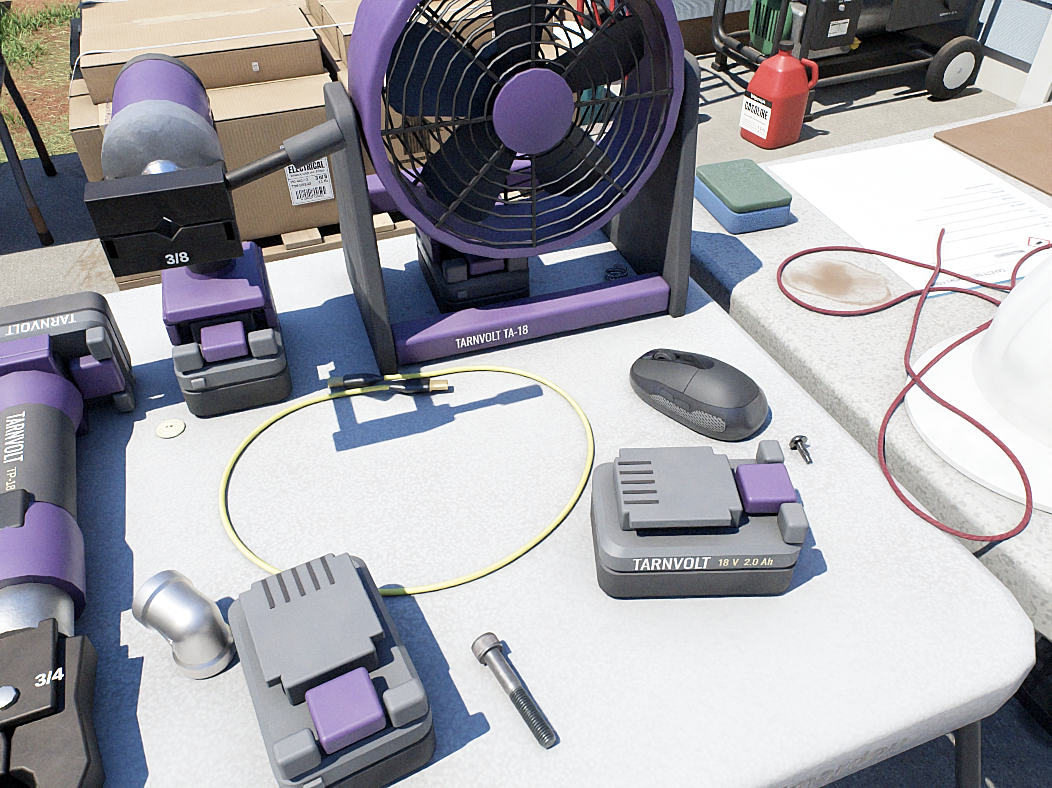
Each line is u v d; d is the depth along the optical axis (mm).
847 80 2824
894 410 644
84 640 459
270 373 639
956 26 3053
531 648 492
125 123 486
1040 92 2793
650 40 631
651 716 460
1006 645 491
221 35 2031
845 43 2802
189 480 599
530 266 807
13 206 2471
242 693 474
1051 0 2711
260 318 660
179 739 454
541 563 539
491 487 589
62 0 3985
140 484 597
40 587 473
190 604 463
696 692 470
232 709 467
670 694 469
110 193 440
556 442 623
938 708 467
